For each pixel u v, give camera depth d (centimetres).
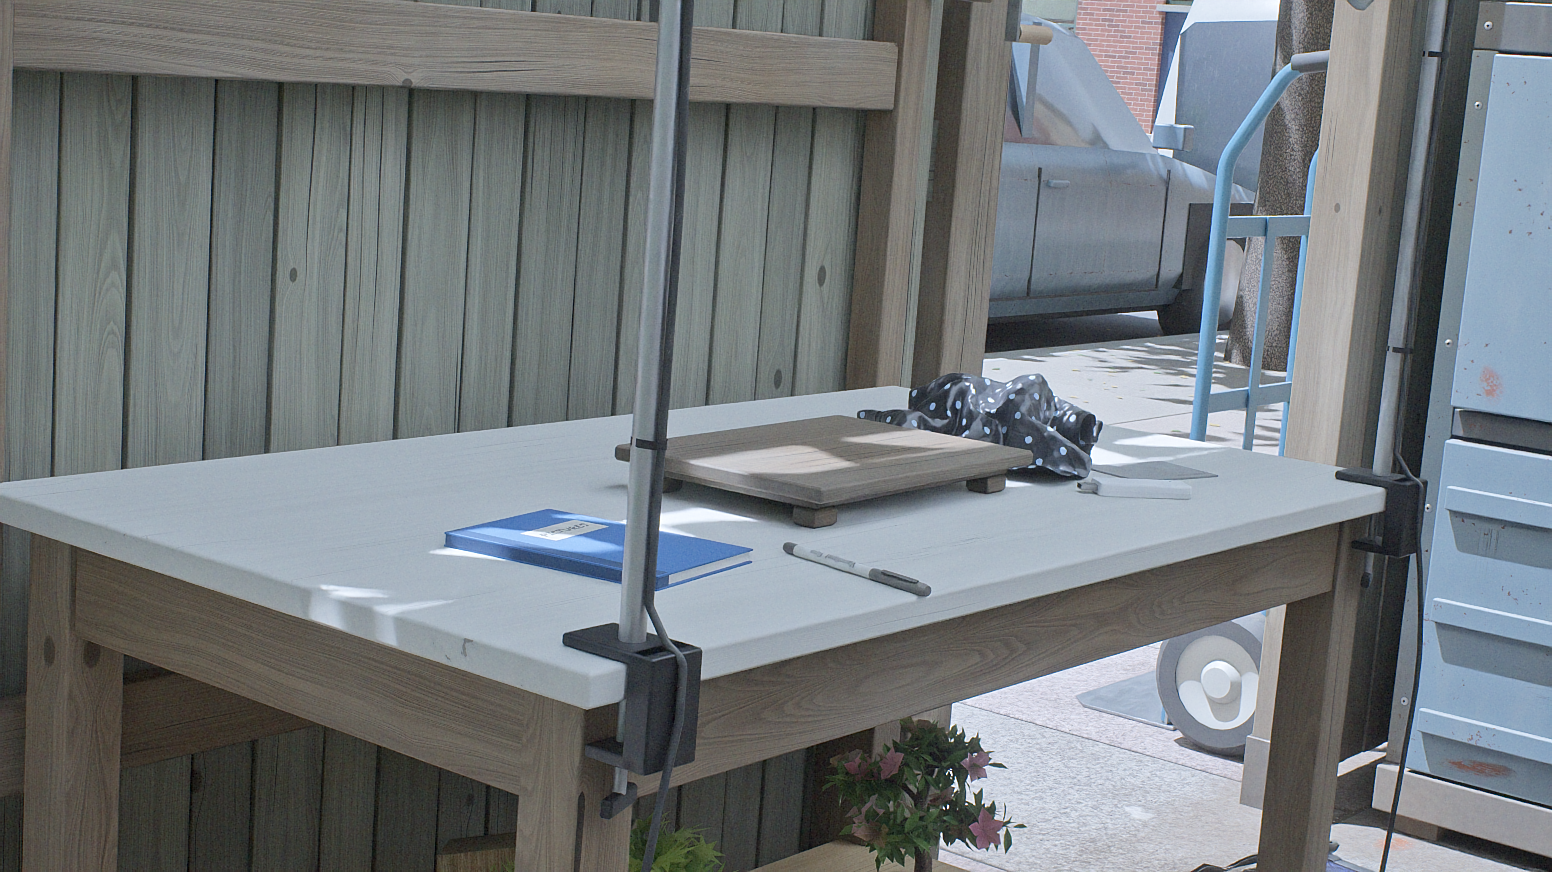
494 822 219.2
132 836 186.3
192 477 172.0
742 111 230.5
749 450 181.1
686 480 177.1
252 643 151.2
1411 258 205.4
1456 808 347.1
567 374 217.0
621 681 129.5
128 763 179.1
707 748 142.3
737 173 231.5
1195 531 180.6
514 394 212.1
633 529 130.2
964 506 183.6
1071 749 385.5
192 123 179.7
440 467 183.2
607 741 132.6
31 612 165.9
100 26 166.6
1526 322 334.9
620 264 221.2
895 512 179.0
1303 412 351.5
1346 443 350.3
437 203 200.8
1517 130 333.5
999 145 264.4
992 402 204.8
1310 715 212.4
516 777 136.7
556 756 133.7
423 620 135.9
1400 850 346.8
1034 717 402.7
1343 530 209.0
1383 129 342.5
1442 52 202.0
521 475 182.4
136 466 180.8
